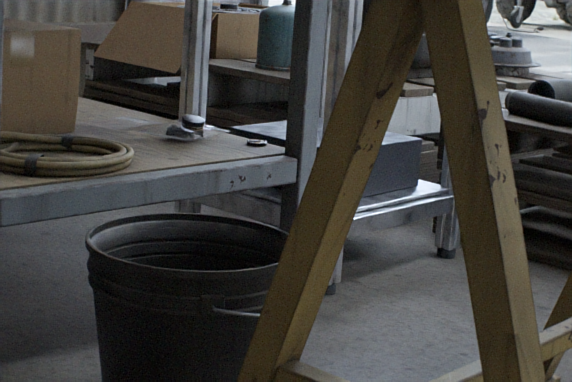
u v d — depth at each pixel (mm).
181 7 3346
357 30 1918
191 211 2234
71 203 1497
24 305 1829
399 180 2225
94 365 1599
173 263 1489
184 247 1490
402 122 2776
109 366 1326
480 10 859
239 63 3071
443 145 2496
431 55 859
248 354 1039
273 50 2937
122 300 1271
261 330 1024
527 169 2605
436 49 855
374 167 2151
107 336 1313
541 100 2374
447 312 1963
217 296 1249
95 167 1555
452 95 850
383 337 1813
